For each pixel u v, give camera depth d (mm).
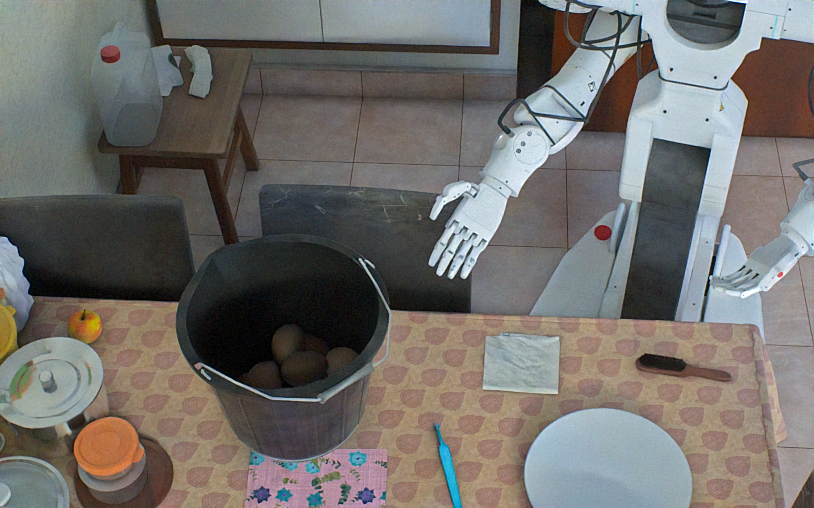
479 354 2261
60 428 2044
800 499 2112
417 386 2216
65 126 3049
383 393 2207
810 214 2204
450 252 2196
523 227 3489
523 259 3409
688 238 2431
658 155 2356
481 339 2283
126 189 3325
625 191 2402
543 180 3611
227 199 3359
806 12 1981
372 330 2066
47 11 2896
